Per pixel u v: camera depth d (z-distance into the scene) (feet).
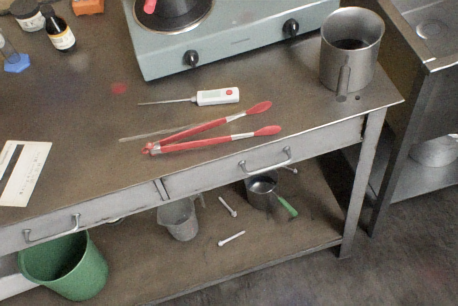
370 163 3.782
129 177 3.022
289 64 3.384
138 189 3.129
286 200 5.246
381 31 2.930
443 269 5.221
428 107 3.613
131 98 3.399
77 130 3.295
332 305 5.146
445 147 4.830
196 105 3.285
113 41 3.757
